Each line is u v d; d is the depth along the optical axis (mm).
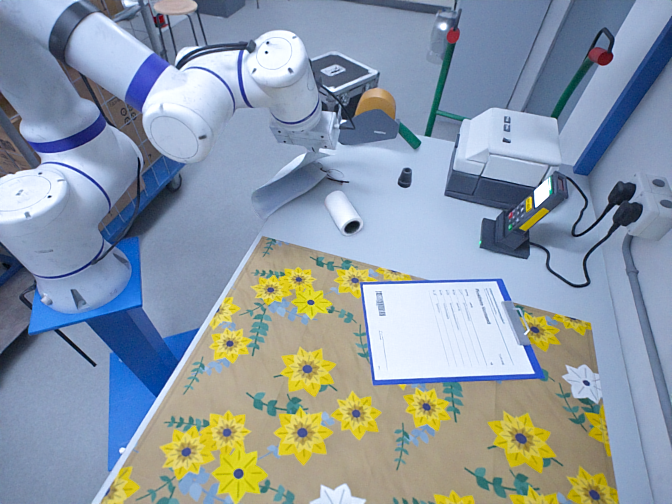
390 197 1005
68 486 1292
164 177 2060
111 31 516
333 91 2485
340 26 4058
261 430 620
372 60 3547
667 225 708
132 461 585
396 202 993
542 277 849
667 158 778
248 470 583
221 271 1897
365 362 702
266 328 740
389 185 1037
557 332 759
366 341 730
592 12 1798
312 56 3555
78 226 789
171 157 587
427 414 646
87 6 506
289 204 973
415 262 863
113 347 1111
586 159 1060
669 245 704
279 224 926
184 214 2147
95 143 827
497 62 2496
